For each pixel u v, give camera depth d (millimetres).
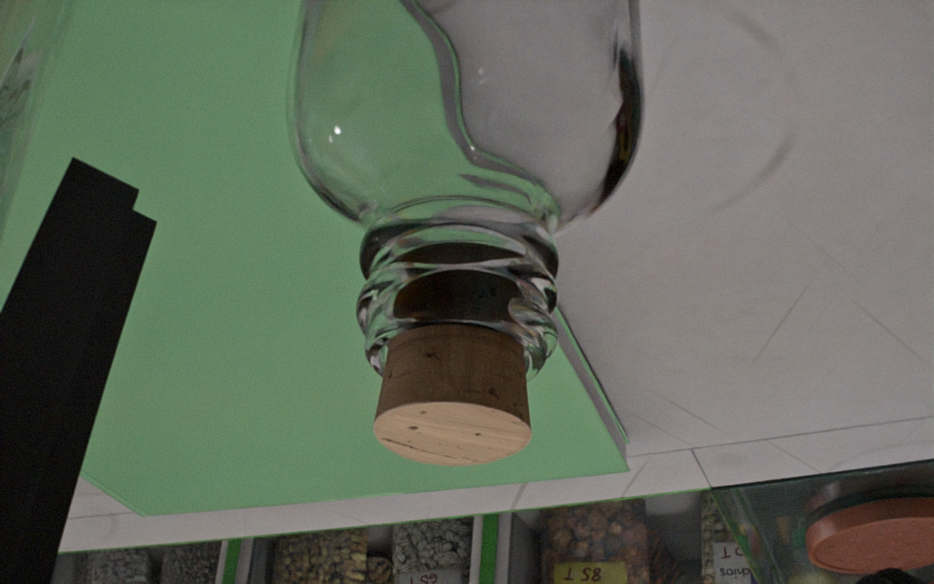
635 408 359
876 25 211
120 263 74
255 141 228
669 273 292
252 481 385
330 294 280
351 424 344
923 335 316
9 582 52
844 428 371
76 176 75
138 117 221
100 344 68
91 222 73
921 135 239
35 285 66
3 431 57
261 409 336
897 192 258
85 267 70
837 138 242
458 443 121
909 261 283
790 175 254
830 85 227
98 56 205
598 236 278
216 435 353
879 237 274
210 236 258
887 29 212
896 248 278
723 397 352
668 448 386
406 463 369
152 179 239
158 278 274
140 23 197
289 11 196
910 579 104
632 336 320
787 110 235
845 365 333
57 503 58
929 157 246
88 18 196
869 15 209
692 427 371
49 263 68
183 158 233
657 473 404
